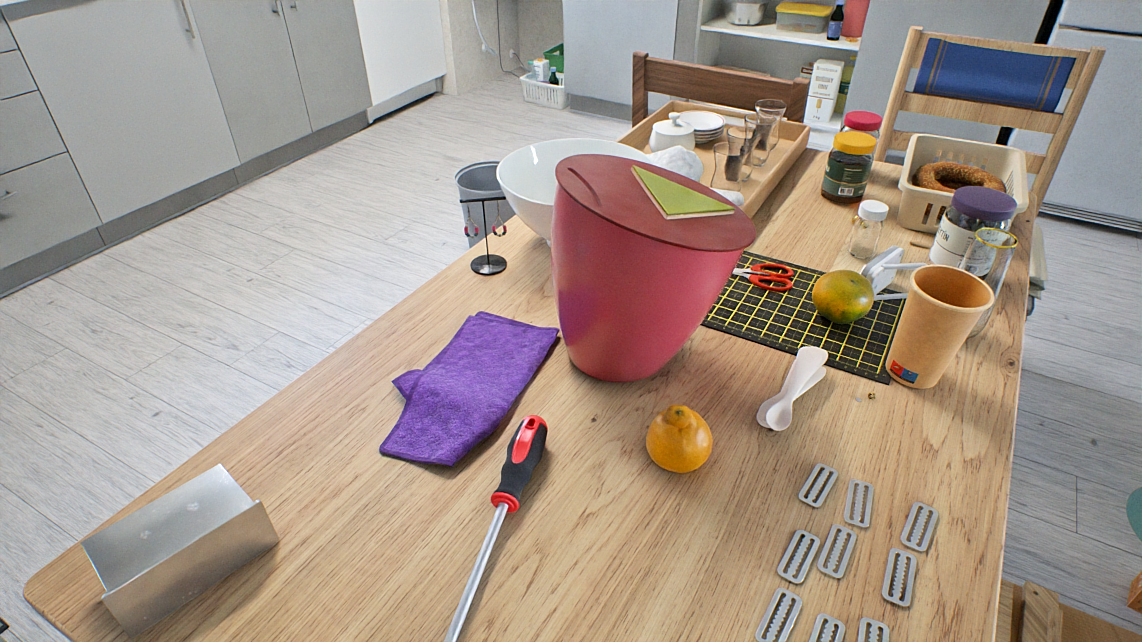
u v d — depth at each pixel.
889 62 2.760
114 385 1.980
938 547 0.672
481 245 1.134
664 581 0.644
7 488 1.684
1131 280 2.388
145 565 0.601
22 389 1.968
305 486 0.736
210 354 2.089
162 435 1.822
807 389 0.850
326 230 2.692
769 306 0.990
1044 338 2.133
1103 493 1.656
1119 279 2.393
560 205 0.756
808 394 0.846
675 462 0.717
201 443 1.799
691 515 0.704
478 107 3.770
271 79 2.904
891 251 0.990
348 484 0.738
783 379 0.868
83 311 2.269
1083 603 1.431
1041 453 1.758
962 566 0.655
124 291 2.361
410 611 0.621
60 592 0.638
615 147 1.155
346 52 3.202
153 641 0.600
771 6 3.403
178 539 0.623
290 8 2.880
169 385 1.979
